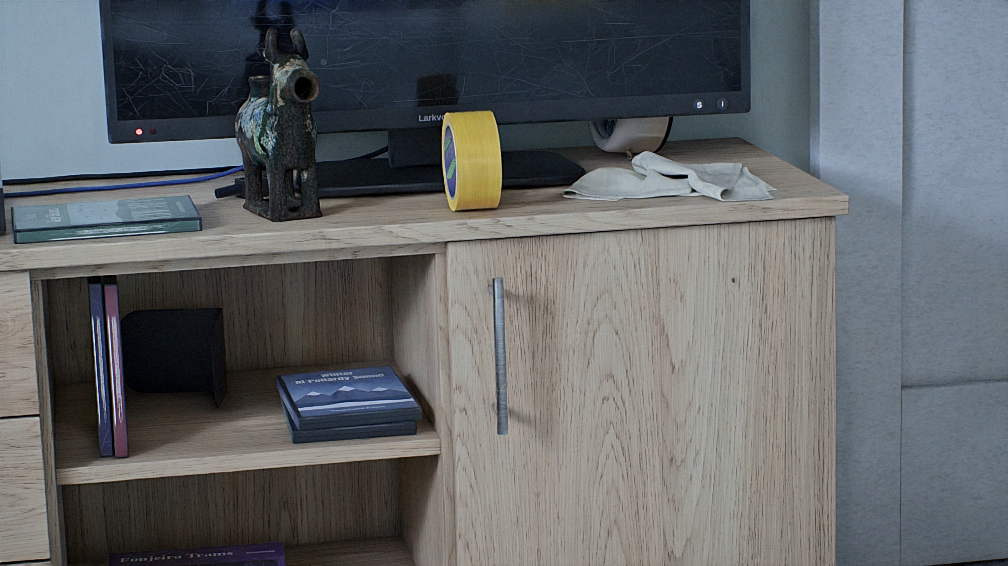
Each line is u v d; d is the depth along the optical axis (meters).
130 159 2.820
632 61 2.678
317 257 2.473
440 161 2.703
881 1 2.818
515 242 2.489
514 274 2.496
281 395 2.674
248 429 2.607
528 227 2.476
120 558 2.734
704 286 2.539
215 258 2.453
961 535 2.984
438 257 2.497
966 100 2.879
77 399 2.752
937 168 2.890
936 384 2.949
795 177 2.648
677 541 2.595
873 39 2.826
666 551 2.595
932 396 2.937
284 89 2.428
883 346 2.910
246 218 2.504
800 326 2.569
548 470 2.549
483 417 2.523
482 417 2.523
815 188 2.579
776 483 2.602
